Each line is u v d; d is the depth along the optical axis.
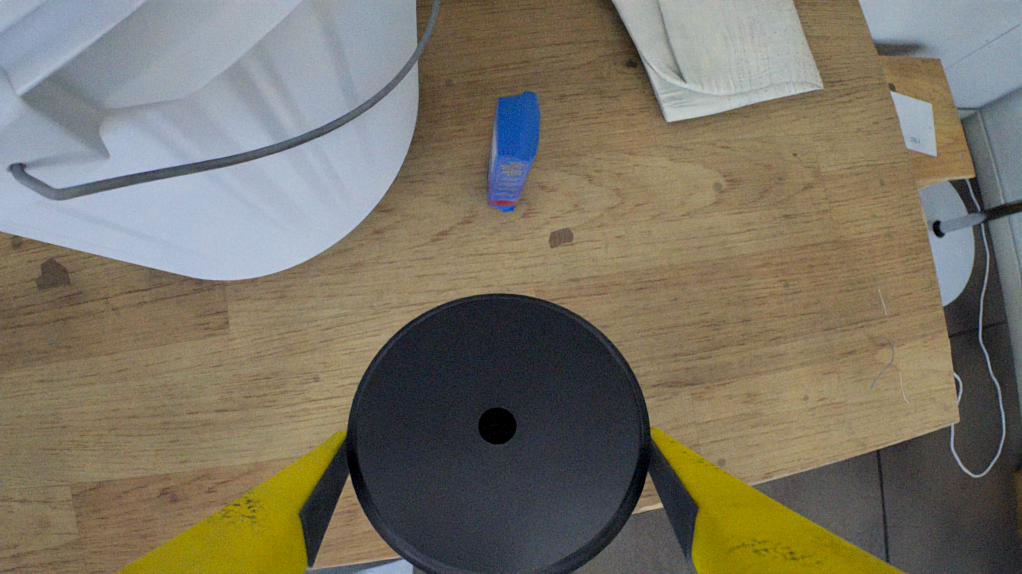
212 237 0.262
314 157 0.252
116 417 0.371
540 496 0.147
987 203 1.407
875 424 0.421
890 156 0.447
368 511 0.150
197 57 0.132
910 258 0.439
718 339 0.416
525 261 0.408
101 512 0.363
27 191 0.120
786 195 0.432
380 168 0.353
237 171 0.210
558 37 0.428
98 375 0.373
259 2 0.135
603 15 0.434
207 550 0.102
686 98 0.422
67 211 0.171
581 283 0.410
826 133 0.442
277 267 0.378
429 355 0.164
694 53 0.411
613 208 0.418
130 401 0.373
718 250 0.422
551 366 0.162
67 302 0.375
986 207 1.414
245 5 0.134
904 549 1.300
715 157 0.430
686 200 0.424
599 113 0.425
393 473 0.149
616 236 0.416
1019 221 1.315
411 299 0.399
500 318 0.169
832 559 0.097
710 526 0.116
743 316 0.419
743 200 0.428
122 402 0.373
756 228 0.427
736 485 0.130
